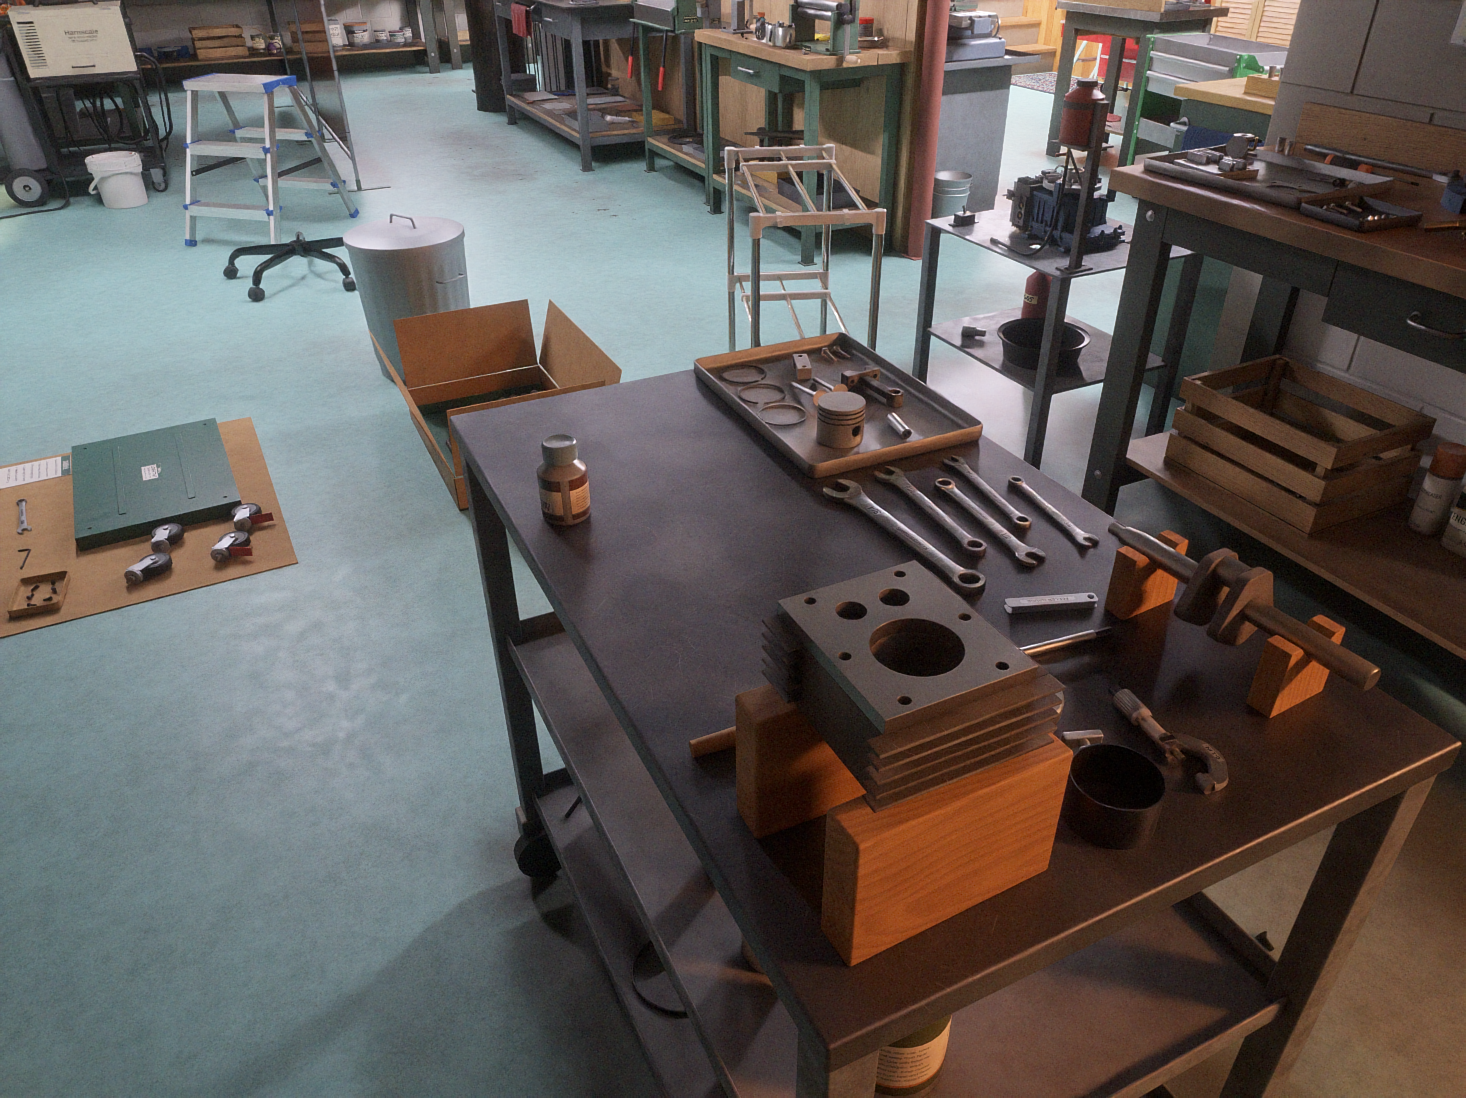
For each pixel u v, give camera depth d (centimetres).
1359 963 164.4
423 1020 157.6
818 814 78.2
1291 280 204.4
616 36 595.7
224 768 203.0
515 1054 152.9
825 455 127.4
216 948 168.6
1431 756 83.5
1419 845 184.2
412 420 332.6
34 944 169.6
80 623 243.6
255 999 160.8
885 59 429.1
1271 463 232.0
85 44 544.0
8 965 166.3
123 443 312.5
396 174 618.9
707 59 501.4
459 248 346.5
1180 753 82.5
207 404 346.1
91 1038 155.6
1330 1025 155.5
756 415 137.1
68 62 544.5
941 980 66.8
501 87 775.4
